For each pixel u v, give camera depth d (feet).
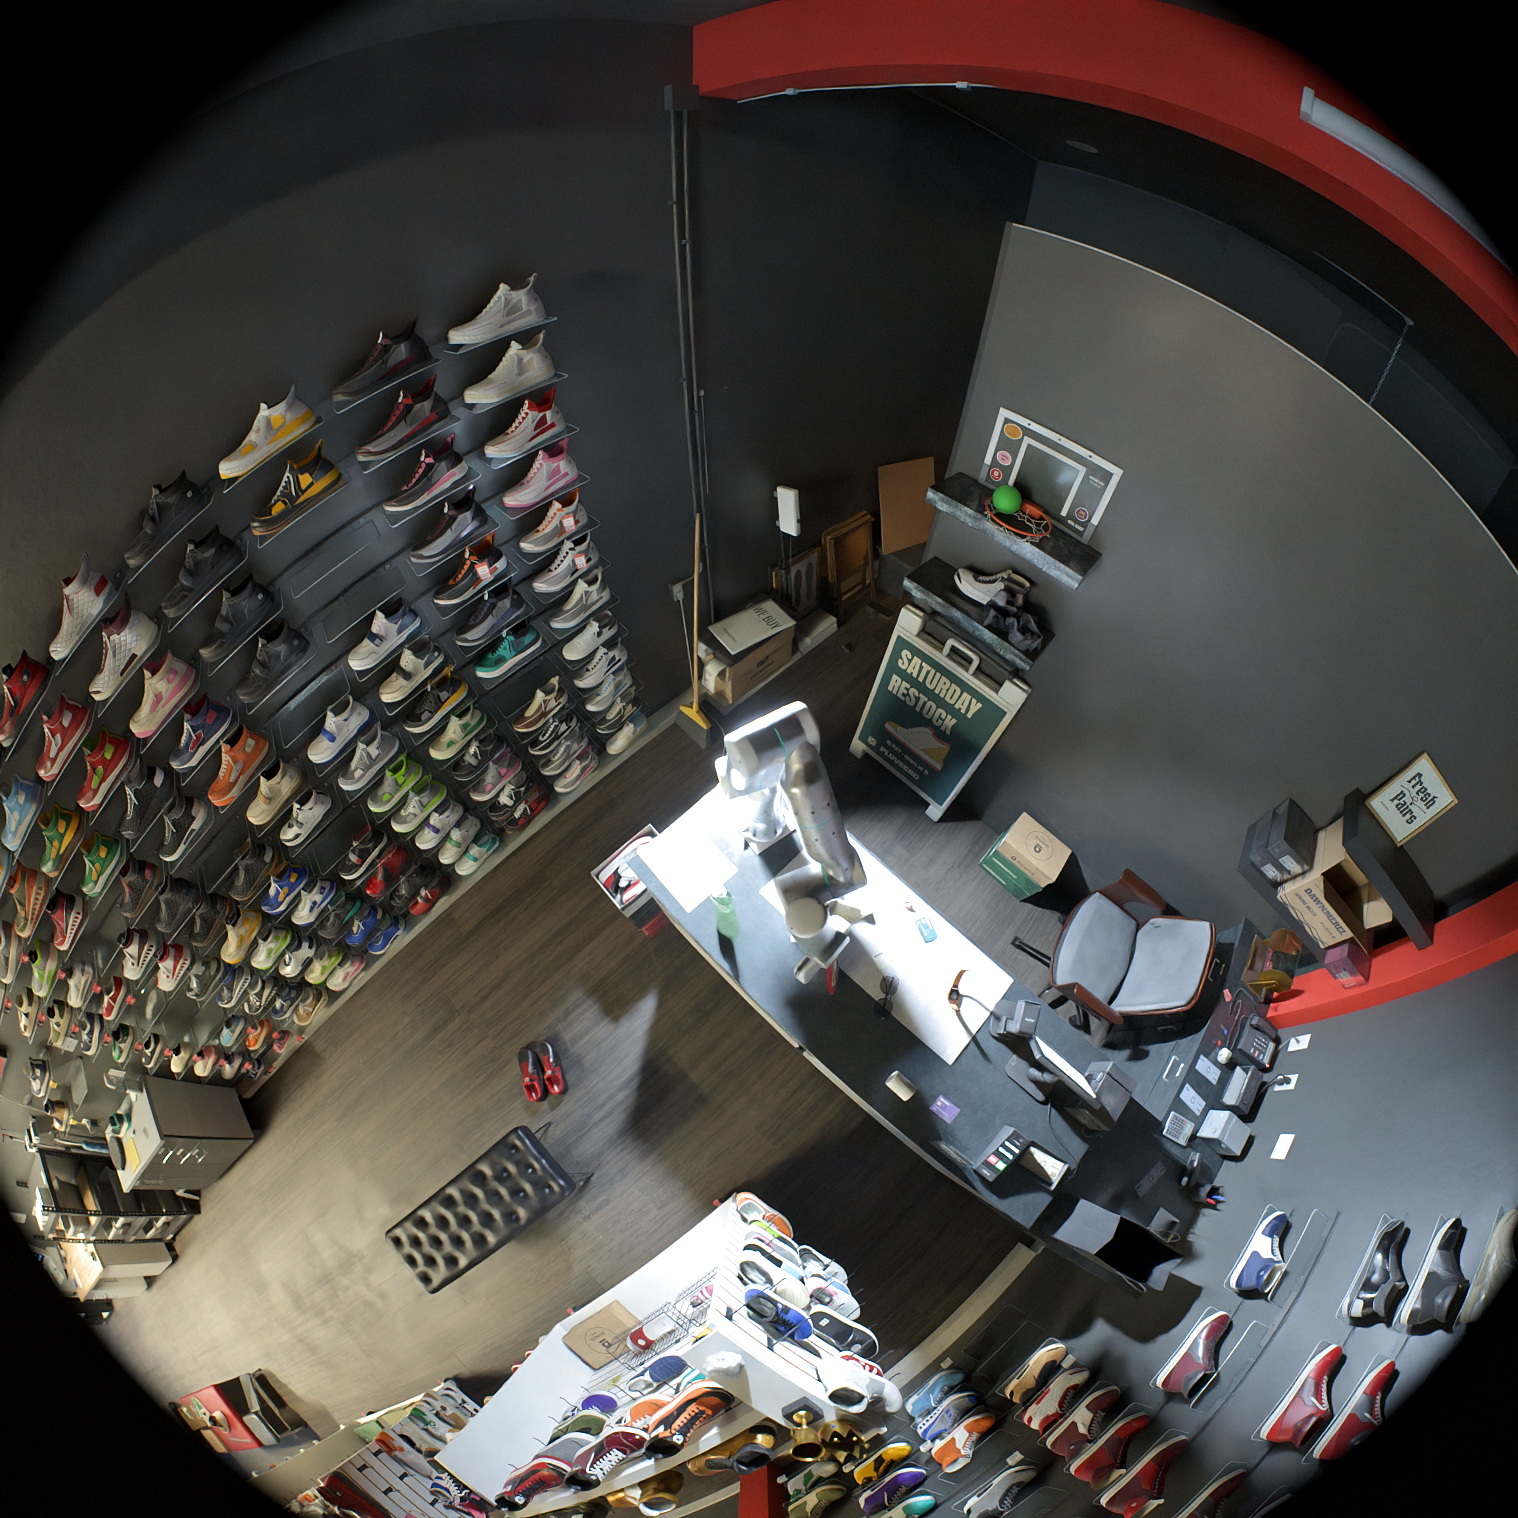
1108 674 5.605
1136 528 4.190
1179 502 3.637
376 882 6.313
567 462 4.898
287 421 2.270
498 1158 5.114
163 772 2.819
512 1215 4.733
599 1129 6.627
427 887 7.413
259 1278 3.166
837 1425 1.762
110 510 1.321
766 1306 2.888
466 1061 6.932
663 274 4.101
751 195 3.733
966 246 6.361
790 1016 4.710
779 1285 3.258
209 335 1.264
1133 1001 5.904
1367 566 2.330
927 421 10.177
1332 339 3.468
